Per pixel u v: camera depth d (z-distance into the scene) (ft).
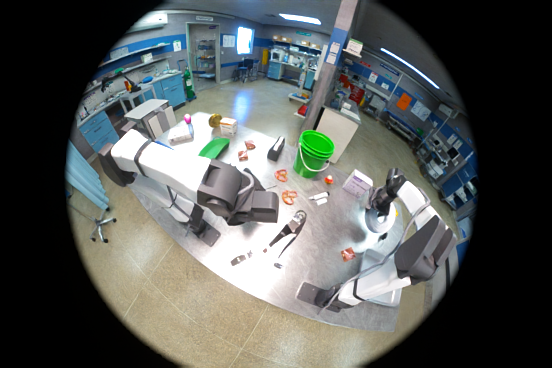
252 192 0.843
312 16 6.592
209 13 6.001
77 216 2.530
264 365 1.769
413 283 0.462
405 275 0.481
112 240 2.871
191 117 3.089
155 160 0.548
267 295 1.236
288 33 11.949
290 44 12.734
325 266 1.514
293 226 1.763
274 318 2.814
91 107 3.256
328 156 1.903
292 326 2.682
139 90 4.133
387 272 0.632
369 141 10.087
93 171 2.910
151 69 5.826
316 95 4.662
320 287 1.340
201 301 2.778
